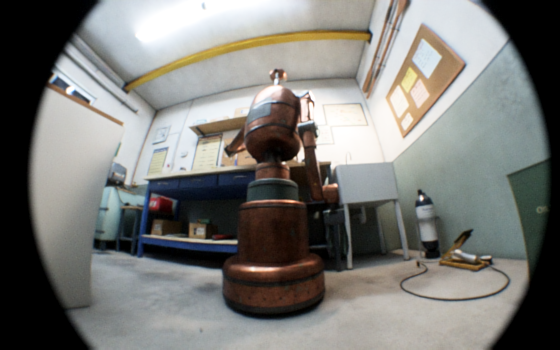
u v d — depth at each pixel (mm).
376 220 1655
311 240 1660
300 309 519
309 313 483
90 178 369
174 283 703
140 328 273
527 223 229
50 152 238
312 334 355
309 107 843
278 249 598
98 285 417
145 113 2485
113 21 990
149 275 746
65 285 216
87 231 333
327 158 1970
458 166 799
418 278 620
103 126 418
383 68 1545
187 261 1331
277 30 1685
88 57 1132
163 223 1432
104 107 1613
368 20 1486
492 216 544
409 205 1412
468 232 576
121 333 222
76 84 1116
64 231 260
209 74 2236
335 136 2069
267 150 912
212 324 387
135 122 2269
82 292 258
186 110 2606
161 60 1786
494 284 302
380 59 1554
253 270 520
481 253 588
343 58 2097
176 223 1615
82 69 1117
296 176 1533
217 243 1165
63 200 272
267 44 1772
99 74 1404
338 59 2120
